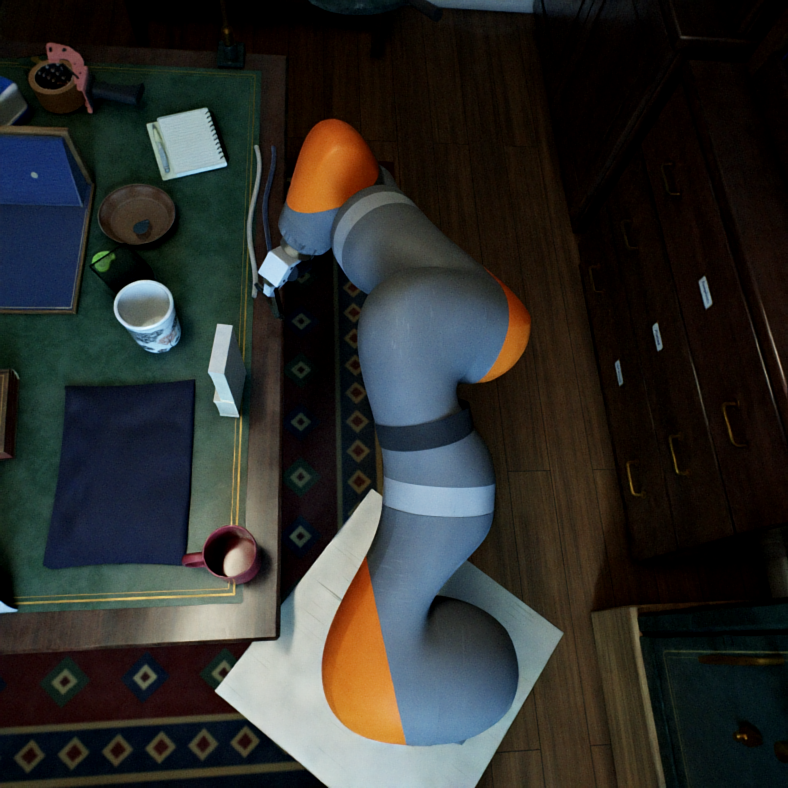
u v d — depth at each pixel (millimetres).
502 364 724
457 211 2278
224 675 1644
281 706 1053
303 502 1831
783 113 1375
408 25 2601
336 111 2391
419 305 651
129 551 1003
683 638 1371
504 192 2333
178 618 985
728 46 1547
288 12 2557
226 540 1032
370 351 671
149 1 2499
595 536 1889
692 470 1497
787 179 1365
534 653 1126
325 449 1896
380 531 728
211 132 1321
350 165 912
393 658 681
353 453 1901
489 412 2001
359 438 1920
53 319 1146
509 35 2642
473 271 737
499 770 1634
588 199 2091
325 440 1906
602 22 1949
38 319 1143
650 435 1686
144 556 1004
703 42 1533
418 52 2551
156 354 1142
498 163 2381
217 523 1044
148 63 1391
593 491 1941
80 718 1575
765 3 1461
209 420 1107
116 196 1237
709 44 1539
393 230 782
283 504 1823
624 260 1821
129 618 978
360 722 699
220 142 1308
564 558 1855
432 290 658
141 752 1562
